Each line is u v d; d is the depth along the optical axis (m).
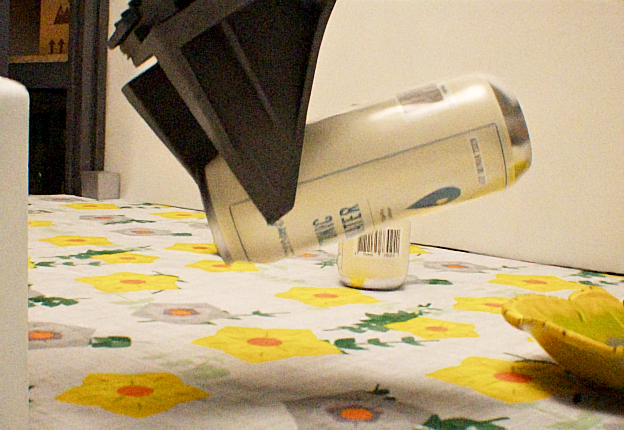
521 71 0.831
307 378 0.431
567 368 0.422
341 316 0.570
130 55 0.369
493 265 0.801
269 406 0.387
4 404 0.246
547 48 0.810
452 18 0.886
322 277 0.705
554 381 0.442
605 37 0.779
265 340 0.501
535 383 0.437
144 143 1.201
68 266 0.701
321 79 0.988
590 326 0.483
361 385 0.424
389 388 0.421
